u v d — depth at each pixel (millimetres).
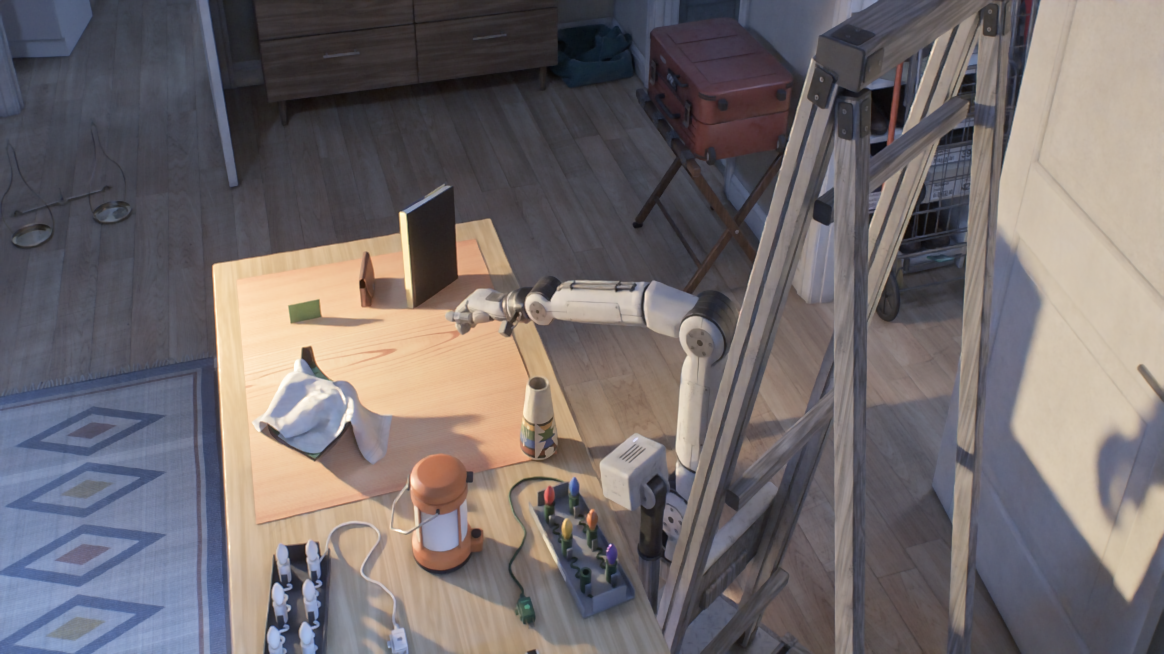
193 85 5393
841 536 1728
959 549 2116
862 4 3535
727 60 3849
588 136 5060
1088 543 2563
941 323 3997
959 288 4165
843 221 1513
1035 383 2745
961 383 1979
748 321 1698
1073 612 2654
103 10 6068
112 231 4398
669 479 2417
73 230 4399
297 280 2806
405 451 2333
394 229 4437
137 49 5695
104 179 4702
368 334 2639
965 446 2022
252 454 2323
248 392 2474
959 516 2088
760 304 1667
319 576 2062
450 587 2059
